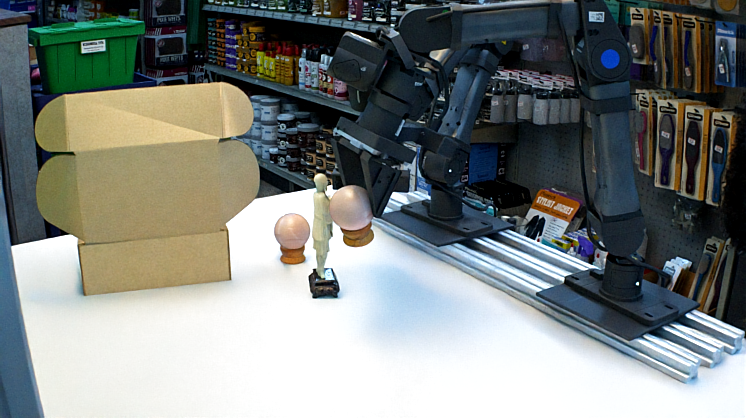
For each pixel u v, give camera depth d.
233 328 1.109
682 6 2.439
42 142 1.088
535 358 1.037
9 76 2.263
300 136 3.959
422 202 1.517
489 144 3.238
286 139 4.060
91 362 0.995
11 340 0.181
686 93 2.505
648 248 2.773
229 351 1.044
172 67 6.235
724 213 2.051
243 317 1.144
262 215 1.583
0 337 0.179
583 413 0.905
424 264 1.351
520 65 3.151
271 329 1.110
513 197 3.046
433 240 1.362
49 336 1.057
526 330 1.116
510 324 1.135
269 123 4.249
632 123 2.732
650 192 2.721
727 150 2.119
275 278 1.283
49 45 2.471
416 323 1.136
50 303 1.161
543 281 1.255
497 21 0.977
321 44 4.430
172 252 1.221
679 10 2.453
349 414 0.906
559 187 3.072
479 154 3.220
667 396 0.933
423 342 1.081
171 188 1.167
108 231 1.168
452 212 1.431
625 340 1.040
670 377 0.978
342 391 0.955
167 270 1.228
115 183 1.130
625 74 0.981
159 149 1.127
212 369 0.996
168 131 1.124
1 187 0.171
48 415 0.865
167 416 0.885
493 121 2.919
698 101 2.330
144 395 0.926
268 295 1.219
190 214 1.202
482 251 1.377
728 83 2.076
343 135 1.044
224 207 1.223
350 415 0.904
